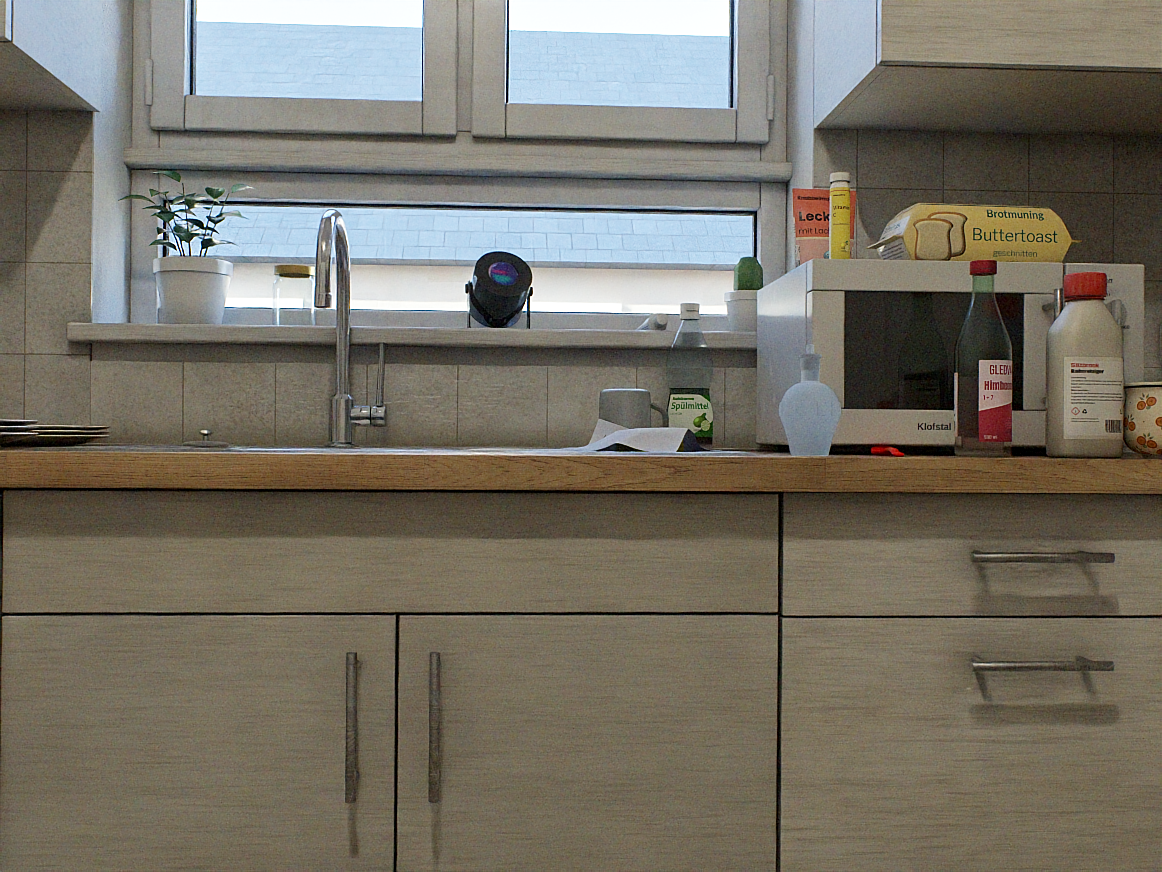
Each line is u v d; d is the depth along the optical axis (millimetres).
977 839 1356
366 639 1316
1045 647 1362
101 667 1299
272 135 2060
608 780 1331
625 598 1333
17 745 1293
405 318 2072
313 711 1312
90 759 1298
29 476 1258
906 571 1352
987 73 1636
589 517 1331
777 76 2113
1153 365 1963
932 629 1354
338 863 1313
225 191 2055
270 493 1311
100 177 1900
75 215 1861
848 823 1347
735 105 2099
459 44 2080
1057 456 1396
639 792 1333
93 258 1872
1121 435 1392
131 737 1300
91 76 1827
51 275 1858
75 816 1296
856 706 1348
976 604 1357
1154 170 1965
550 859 1327
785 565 1344
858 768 1348
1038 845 1360
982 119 1870
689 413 1830
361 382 1886
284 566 1311
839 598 1348
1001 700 1358
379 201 2078
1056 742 1362
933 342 1529
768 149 2112
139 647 1301
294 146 2063
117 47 1977
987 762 1357
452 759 1321
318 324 2063
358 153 2035
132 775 1300
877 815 1349
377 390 1781
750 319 1944
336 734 1314
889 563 1351
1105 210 1959
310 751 1312
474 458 1286
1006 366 1395
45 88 1742
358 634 1315
